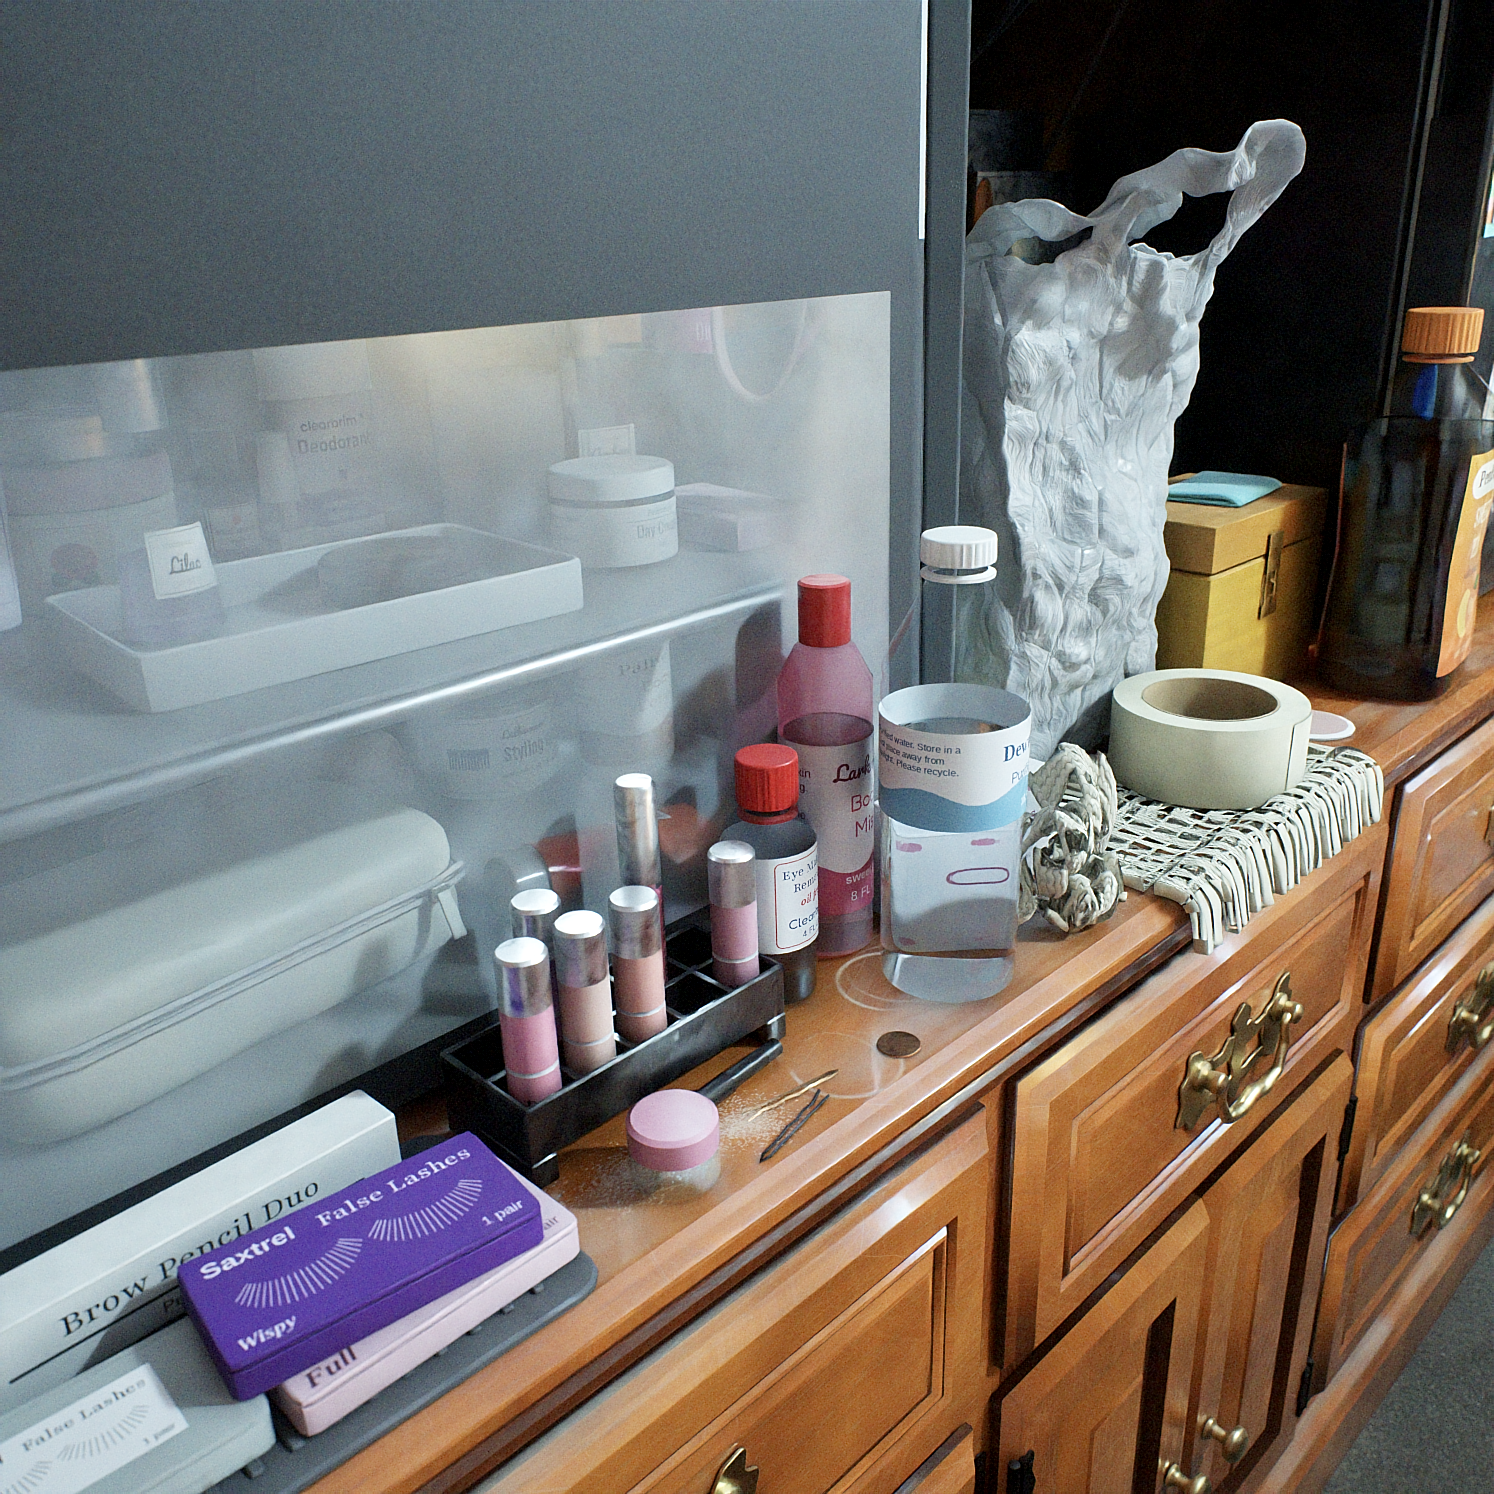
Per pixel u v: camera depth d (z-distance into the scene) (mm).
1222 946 776
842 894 613
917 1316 611
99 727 455
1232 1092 824
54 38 401
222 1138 490
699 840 683
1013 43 1107
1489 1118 1395
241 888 538
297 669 494
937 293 624
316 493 699
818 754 587
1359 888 912
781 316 1144
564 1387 466
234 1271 403
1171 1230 841
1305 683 966
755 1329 523
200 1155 481
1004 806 553
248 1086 520
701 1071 548
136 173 427
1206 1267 889
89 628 492
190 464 714
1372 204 946
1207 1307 900
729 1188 481
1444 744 1001
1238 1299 958
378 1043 544
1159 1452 898
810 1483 579
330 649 501
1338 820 770
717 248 535
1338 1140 1017
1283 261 1001
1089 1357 768
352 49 720
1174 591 882
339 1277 400
